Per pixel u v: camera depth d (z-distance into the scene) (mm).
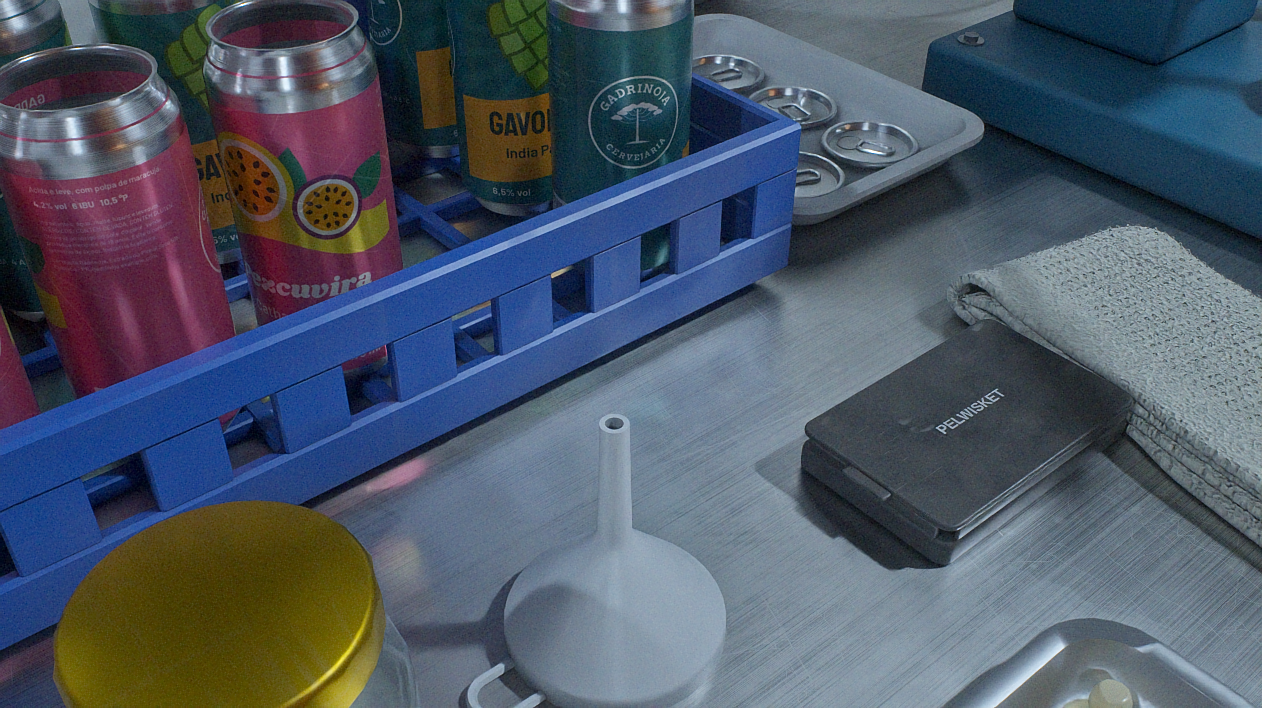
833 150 713
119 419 401
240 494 449
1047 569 461
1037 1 778
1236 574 459
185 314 456
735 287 589
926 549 461
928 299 607
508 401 521
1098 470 506
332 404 459
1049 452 482
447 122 683
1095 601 448
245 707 258
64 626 276
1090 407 504
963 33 779
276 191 468
